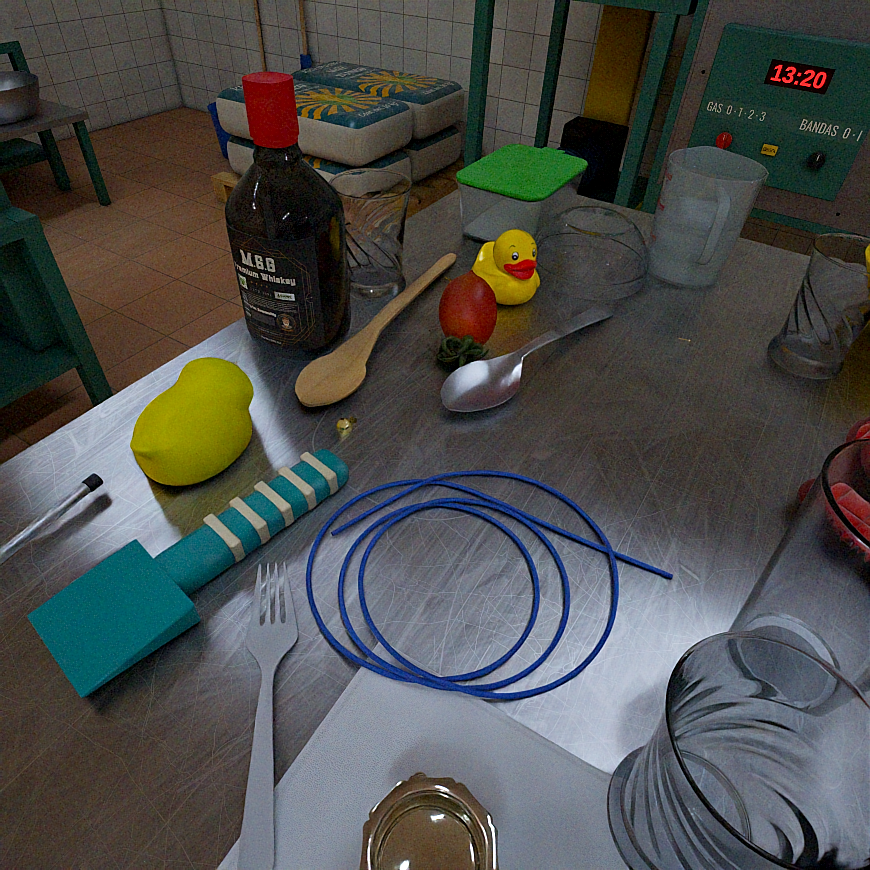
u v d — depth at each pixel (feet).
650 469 1.509
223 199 9.741
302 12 10.654
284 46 11.434
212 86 12.998
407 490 1.405
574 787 0.949
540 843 0.890
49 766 0.950
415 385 1.720
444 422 1.607
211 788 0.939
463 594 1.221
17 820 0.892
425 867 0.855
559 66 8.464
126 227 8.989
